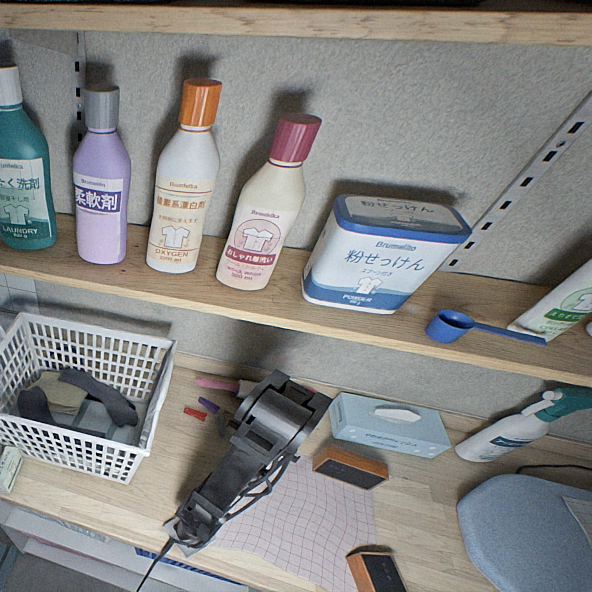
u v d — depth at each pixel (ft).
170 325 3.073
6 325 3.590
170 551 2.320
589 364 1.576
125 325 3.244
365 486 2.535
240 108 1.819
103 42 1.794
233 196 2.141
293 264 2.106
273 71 1.677
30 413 2.634
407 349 1.704
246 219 1.684
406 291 1.685
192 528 2.140
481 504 2.213
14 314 3.565
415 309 1.827
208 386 3.093
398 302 1.741
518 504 2.211
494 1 1.100
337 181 1.921
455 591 2.160
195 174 1.632
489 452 2.582
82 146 1.703
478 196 1.783
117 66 1.848
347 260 1.642
